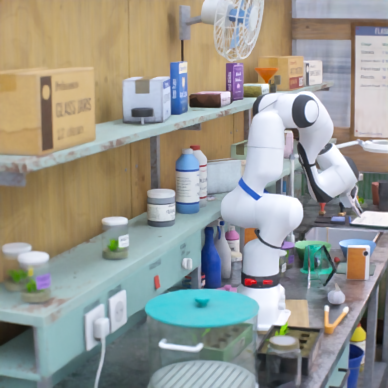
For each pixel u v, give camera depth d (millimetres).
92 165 2322
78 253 2088
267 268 2481
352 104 4371
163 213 2366
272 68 3477
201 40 3093
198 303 1818
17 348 1790
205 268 2861
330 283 2917
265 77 3425
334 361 2215
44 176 2075
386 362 3915
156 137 2562
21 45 1930
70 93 1741
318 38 4378
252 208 2455
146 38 2616
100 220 2390
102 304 1840
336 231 3757
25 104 1624
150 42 2648
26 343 1821
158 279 2147
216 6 2701
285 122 2501
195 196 2547
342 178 2758
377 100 4319
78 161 2242
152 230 2336
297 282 2936
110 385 2058
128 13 2481
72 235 2234
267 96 2553
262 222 2448
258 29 2841
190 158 2530
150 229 2348
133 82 2227
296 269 3101
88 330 1774
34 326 1632
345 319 2536
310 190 2787
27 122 1630
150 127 2139
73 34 2166
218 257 2861
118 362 2211
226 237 3152
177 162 2537
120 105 2469
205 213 2557
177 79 2460
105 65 2357
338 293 2668
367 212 4032
